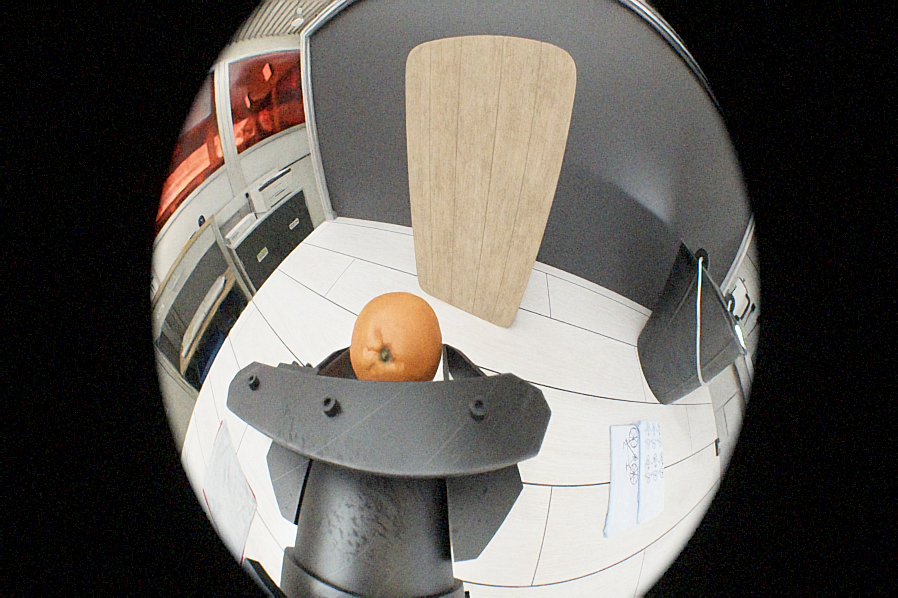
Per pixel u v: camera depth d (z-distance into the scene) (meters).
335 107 0.357
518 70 0.115
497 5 0.142
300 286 0.388
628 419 0.211
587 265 0.438
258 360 0.236
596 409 0.239
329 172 0.517
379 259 0.465
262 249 0.843
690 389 0.124
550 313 0.378
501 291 0.298
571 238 0.416
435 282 0.359
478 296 0.329
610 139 0.234
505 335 0.340
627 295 0.423
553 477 0.182
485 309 0.339
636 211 0.286
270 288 0.374
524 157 0.171
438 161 0.218
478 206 0.233
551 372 0.292
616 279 0.416
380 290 0.395
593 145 0.264
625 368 0.282
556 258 0.468
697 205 0.142
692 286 0.128
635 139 0.197
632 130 0.190
